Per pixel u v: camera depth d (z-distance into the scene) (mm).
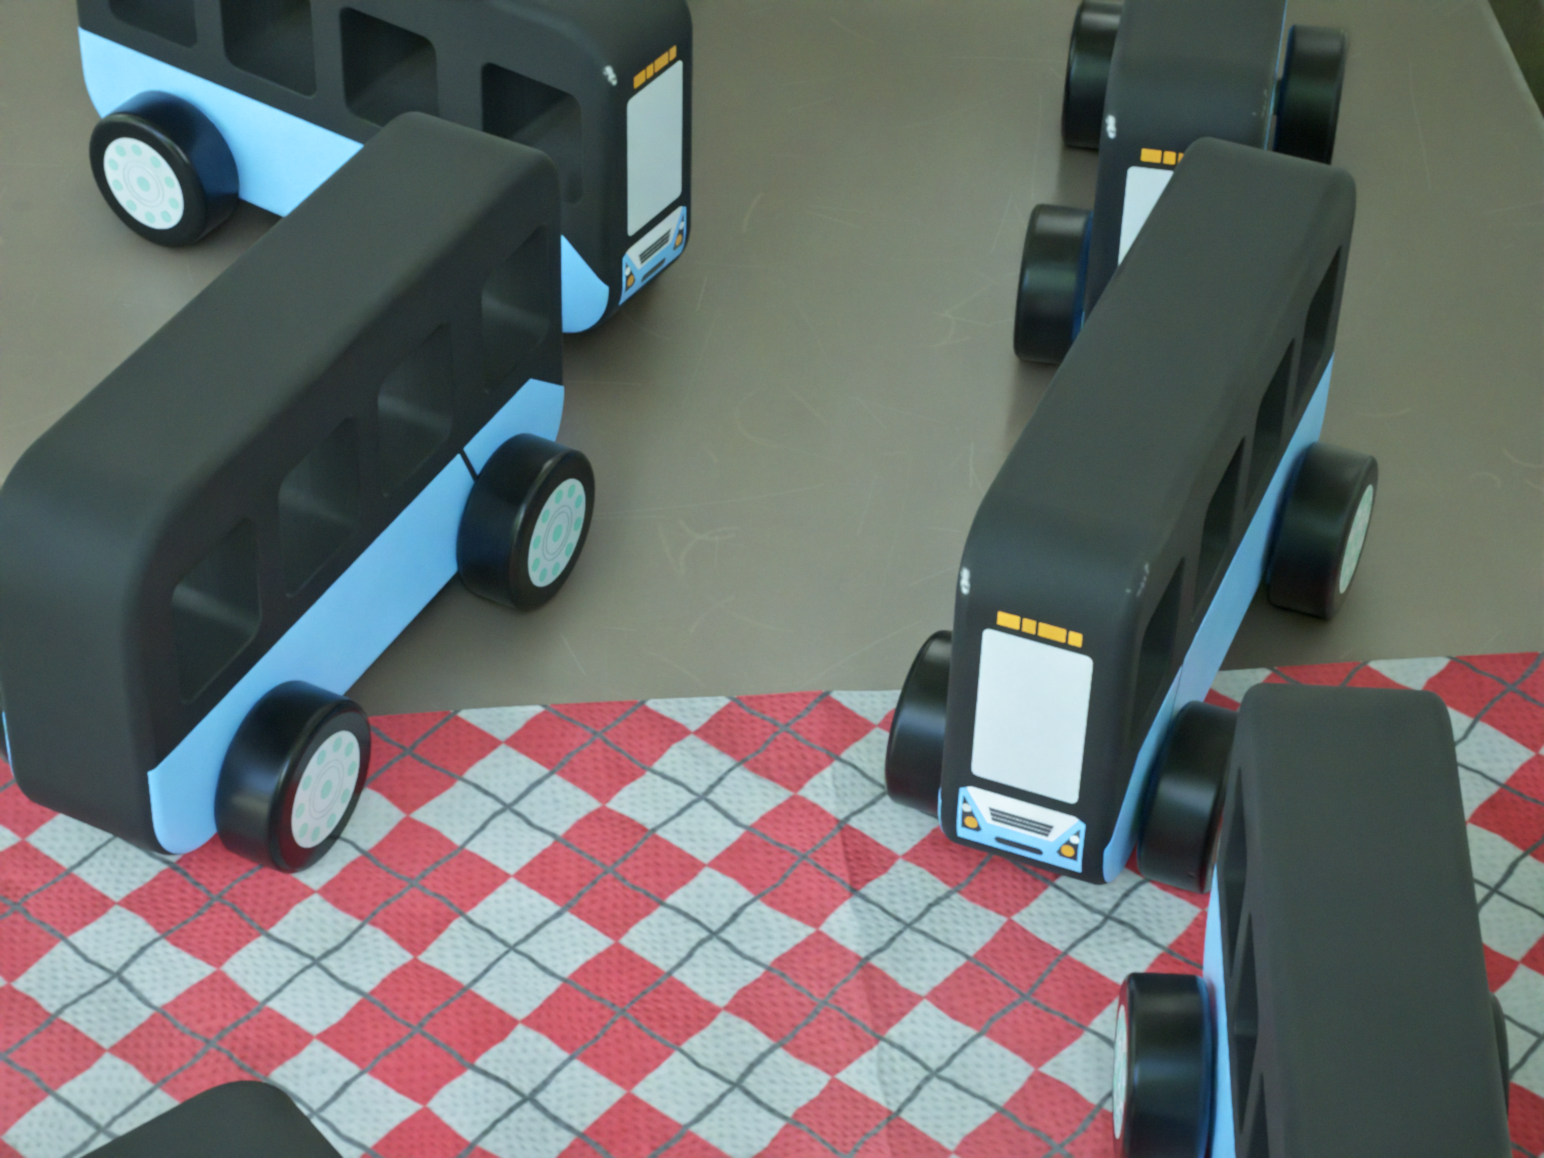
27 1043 719
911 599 827
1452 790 637
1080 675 695
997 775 719
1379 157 965
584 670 807
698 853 763
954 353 897
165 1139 572
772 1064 719
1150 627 730
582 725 792
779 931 747
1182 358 730
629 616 821
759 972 738
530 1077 715
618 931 746
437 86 890
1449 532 849
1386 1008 598
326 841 756
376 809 771
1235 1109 649
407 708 796
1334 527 799
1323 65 933
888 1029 726
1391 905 616
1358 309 914
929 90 985
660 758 785
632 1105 711
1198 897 756
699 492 854
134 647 694
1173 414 716
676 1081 715
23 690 717
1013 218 941
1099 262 837
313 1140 577
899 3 1018
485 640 813
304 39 905
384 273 748
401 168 777
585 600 824
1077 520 690
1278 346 754
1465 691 806
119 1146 570
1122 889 758
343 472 756
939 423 876
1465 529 850
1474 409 884
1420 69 998
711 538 842
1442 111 983
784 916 750
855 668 809
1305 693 657
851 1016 728
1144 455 706
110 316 901
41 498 695
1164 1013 680
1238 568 780
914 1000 733
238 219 933
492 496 798
